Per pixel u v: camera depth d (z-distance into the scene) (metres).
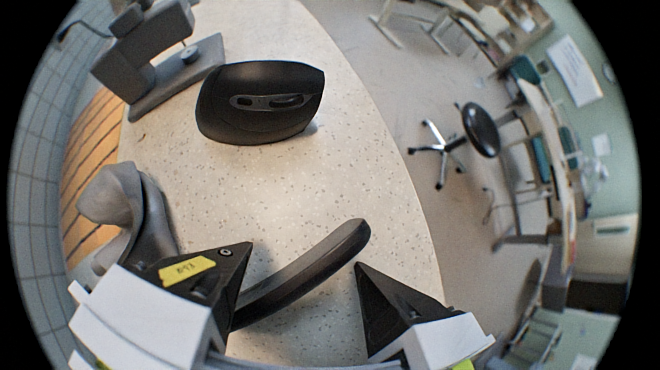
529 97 0.471
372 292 0.086
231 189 0.134
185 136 0.133
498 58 1.612
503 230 1.244
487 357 1.024
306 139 0.146
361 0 1.433
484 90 1.475
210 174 0.133
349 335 0.131
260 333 0.123
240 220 0.133
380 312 0.073
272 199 0.137
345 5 1.366
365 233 0.093
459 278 1.122
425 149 1.076
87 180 0.104
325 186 0.143
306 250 0.136
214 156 0.135
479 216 1.206
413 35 1.414
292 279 0.085
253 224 0.134
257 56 0.151
